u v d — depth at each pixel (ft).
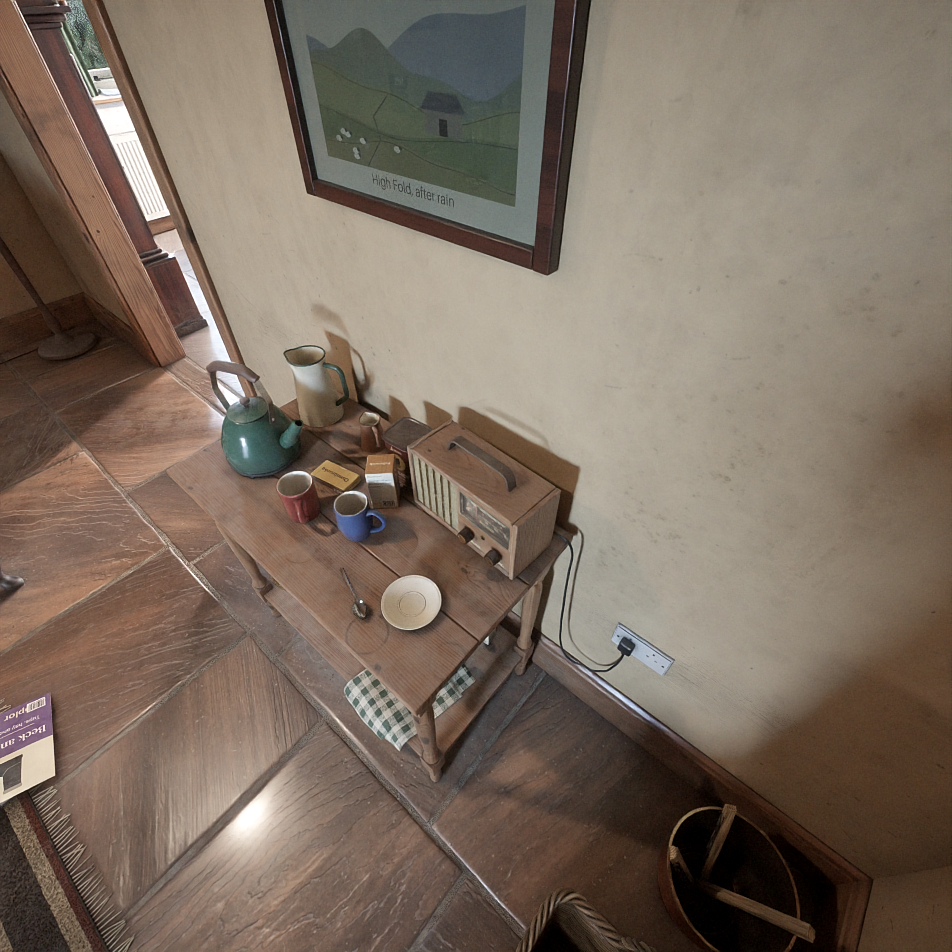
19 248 9.296
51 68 7.248
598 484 3.267
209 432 8.117
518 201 2.449
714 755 4.171
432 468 3.297
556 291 2.649
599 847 4.285
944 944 2.797
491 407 3.558
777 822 4.002
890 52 1.439
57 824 4.408
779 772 3.706
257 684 5.265
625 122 1.989
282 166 3.607
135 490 7.222
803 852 3.975
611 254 2.333
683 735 4.323
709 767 4.232
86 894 4.071
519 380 3.214
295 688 5.241
